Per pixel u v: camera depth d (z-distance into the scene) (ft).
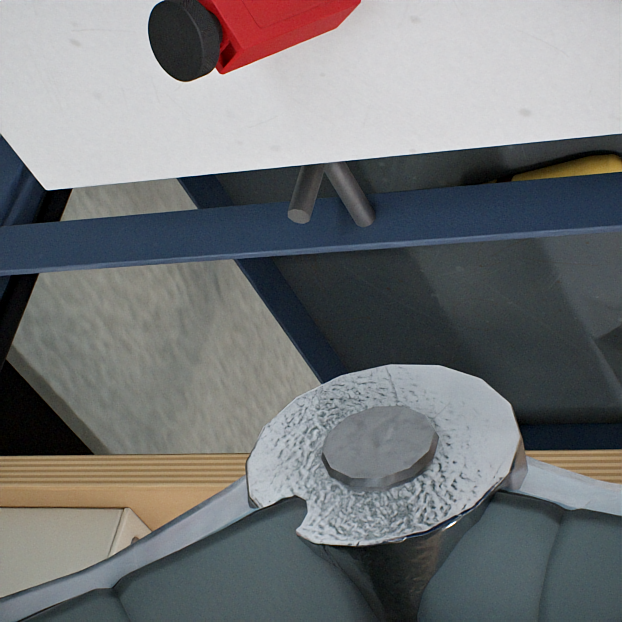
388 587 0.292
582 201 2.317
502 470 0.295
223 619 0.286
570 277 3.621
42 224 2.767
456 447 0.303
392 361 4.072
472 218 2.382
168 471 2.324
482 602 0.286
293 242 2.501
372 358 4.082
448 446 0.304
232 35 1.627
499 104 1.883
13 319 2.865
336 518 0.294
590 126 1.877
